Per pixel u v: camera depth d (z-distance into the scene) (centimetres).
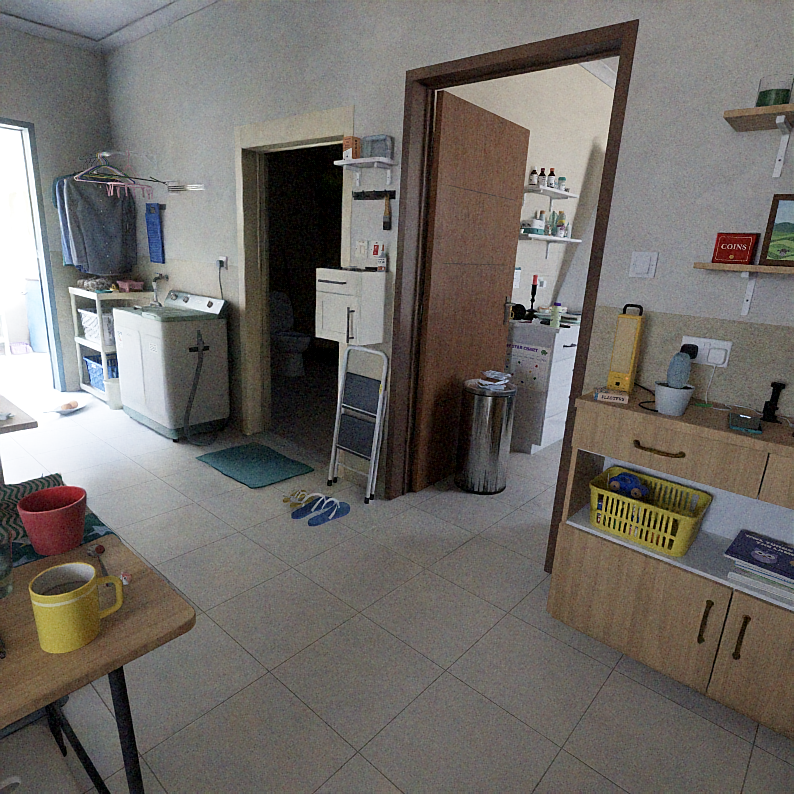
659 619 165.9
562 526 182.8
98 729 144.4
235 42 305.7
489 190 286.2
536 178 347.2
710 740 151.5
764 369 164.3
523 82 330.9
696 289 172.7
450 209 262.5
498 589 214.5
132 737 85.3
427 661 174.8
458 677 168.9
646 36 169.8
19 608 82.0
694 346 172.9
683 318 176.7
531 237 348.1
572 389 205.9
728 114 143.0
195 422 353.2
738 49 155.0
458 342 294.8
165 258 404.8
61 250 421.0
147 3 333.5
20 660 72.2
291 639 181.2
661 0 165.4
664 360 182.9
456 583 216.9
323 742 144.3
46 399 422.9
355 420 284.3
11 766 87.4
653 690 168.1
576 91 383.6
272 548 234.4
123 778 131.8
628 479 191.3
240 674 165.4
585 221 443.1
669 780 139.1
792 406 161.2
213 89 327.4
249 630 184.3
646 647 170.3
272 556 228.4
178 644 176.2
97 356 451.5
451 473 320.4
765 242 148.3
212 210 351.2
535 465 344.2
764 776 141.6
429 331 270.9
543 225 355.5
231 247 344.0
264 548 234.1
